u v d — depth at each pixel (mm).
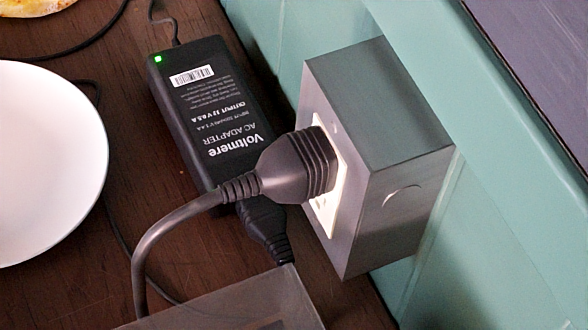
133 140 701
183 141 666
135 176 685
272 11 661
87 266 648
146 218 668
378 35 515
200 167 652
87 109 694
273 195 496
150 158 693
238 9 733
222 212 659
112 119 711
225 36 754
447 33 424
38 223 654
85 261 650
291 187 489
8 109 704
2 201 663
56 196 667
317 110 499
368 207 488
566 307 405
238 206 649
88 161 677
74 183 671
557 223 390
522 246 423
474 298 509
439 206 515
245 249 657
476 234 483
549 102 386
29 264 648
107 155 671
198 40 708
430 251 543
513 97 396
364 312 634
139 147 698
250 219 640
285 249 632
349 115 476
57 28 754
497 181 425
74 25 756
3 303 633
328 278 647
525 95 396
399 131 471
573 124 375
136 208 672
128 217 668
